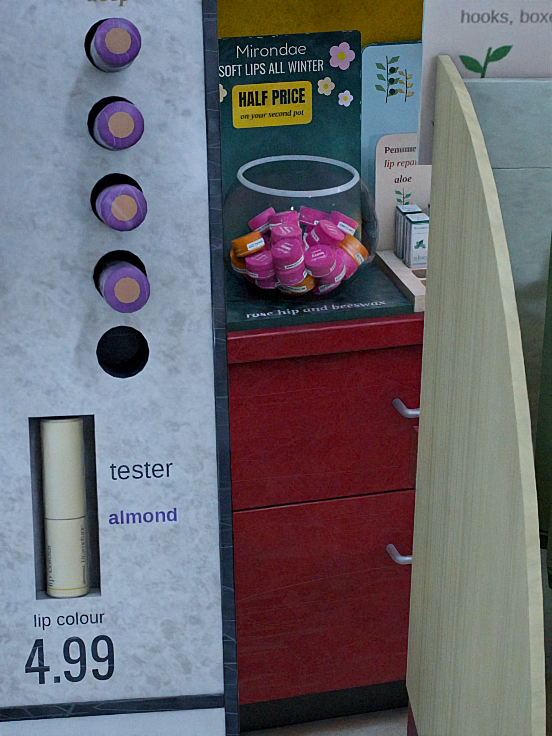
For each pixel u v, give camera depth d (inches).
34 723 30.29
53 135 29.41
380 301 90.75
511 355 24.75
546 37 30.35
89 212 29.60
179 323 29.96
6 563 29.97
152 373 29.98
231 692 30.59
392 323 89.77
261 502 92.39
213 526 30.36
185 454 30.18
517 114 30.63
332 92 94.41
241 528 92.67
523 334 32.26
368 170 98.57
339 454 92.55
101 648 30.31
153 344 29.94
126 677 30.41
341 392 91.17
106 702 30.34
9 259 29.51
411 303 90.56
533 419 32.95
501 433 25.36
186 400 30.10
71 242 29.61
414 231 93.10
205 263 29.92
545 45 30.40
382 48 96.53
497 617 25.88
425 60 30.36
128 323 29.85
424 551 32.61
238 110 93.31
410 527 95.49
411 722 35.98
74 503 30.02
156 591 30.34
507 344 24.84
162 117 29.61
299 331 88.54
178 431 30.13
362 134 97.80
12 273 29.54
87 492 30.71
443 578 30.56
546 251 31.66
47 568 30.25
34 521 30.64
